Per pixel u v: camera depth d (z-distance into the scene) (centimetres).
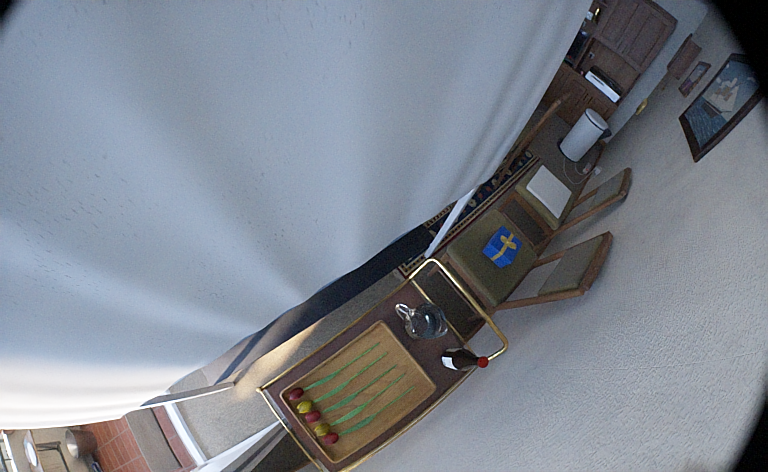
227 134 15.5
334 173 27.6
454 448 50.1
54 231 8.6
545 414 36.4
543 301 72.5
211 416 116.9
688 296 18.9
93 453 82.9
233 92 13.1
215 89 12.0
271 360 133.7
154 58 7.6
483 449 41.7
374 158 29.3
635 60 101.2
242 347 115.3
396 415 67.5
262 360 133.5
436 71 22.0
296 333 119.0
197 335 38.5
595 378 31.8
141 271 18.6
